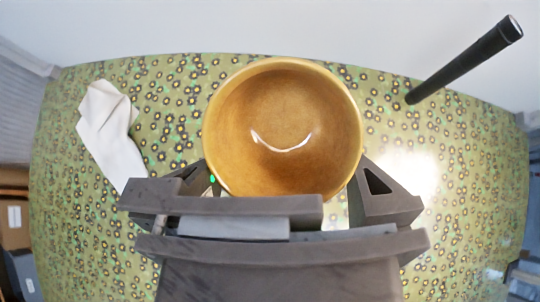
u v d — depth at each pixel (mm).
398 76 344
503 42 118
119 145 310
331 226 309
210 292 54
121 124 313
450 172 318
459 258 292
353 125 100
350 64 346
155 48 333
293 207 70
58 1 150
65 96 349
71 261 291
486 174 316
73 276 285
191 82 344
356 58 324
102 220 308
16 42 185
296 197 72
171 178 83
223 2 226
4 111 460
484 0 125
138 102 341
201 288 55
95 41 282
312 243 60
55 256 290
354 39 275
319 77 94
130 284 290
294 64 90
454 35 202
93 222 307
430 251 298
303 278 56
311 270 58
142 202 75
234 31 289
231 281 57
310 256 57
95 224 307
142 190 80
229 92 99
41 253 287
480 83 284
